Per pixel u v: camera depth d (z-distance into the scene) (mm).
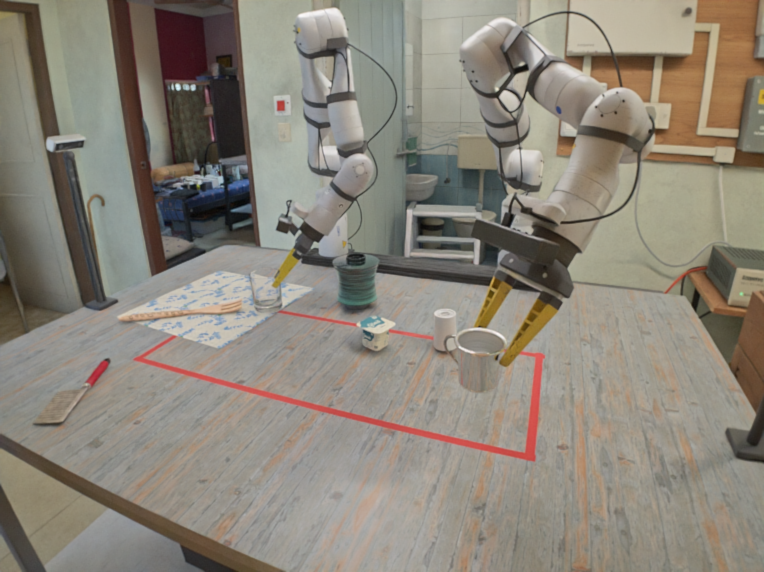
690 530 481
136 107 2523
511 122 873
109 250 2920
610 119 510
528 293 1169
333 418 711
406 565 467
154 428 686
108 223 2833
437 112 4034
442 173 4208
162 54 5842
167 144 6115
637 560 453
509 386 781
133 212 2700
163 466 609
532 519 517
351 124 985
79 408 731
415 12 3637
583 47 1424
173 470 602
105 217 2826
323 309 1103
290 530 512
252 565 486
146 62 5577
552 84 606
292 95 2022
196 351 916
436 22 3768
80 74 2505
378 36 2323
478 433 668
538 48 638
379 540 499
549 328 981
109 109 2501
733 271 1295
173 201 4758
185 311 1076
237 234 5047
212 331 998
